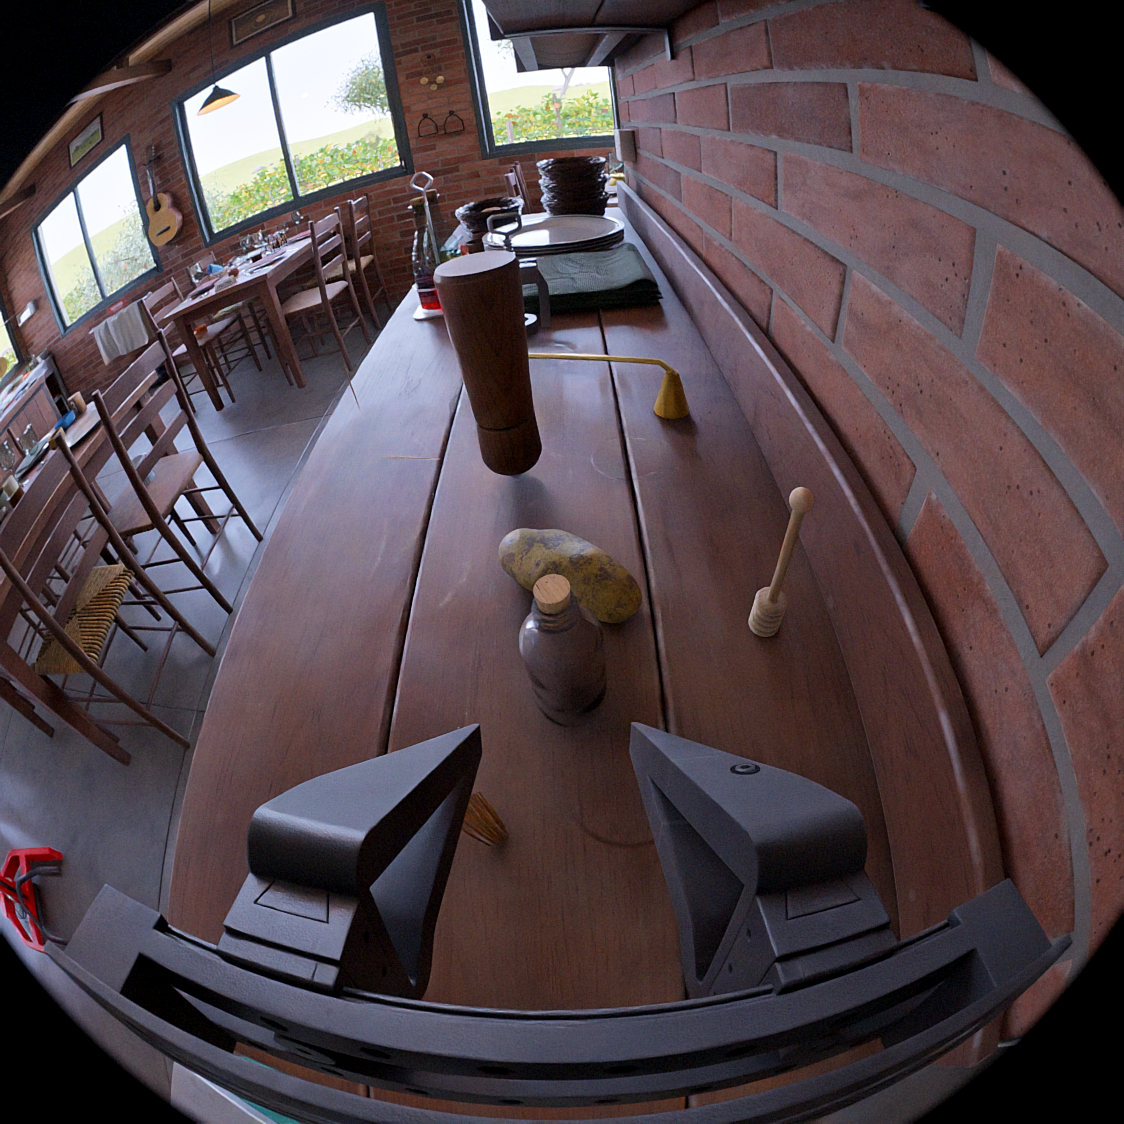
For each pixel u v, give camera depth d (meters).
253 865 0.060
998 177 0.092
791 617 0.310
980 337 0.149
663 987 0.180
